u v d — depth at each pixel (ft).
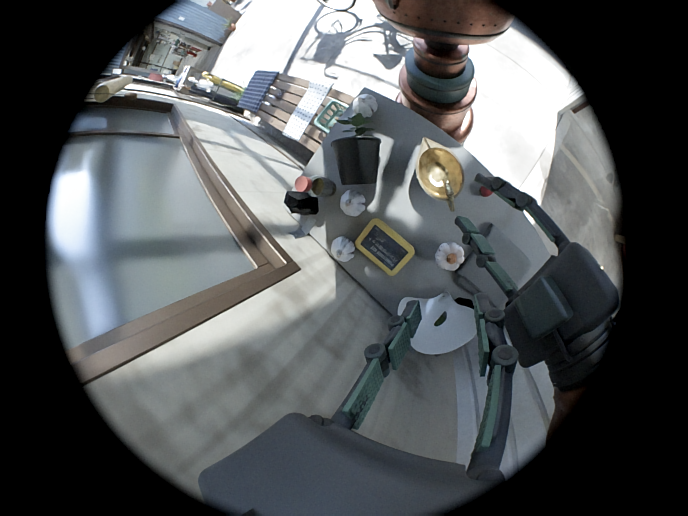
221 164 1.470
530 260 0.705
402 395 0.741
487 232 0.825
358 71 3.047
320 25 2.815
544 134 1.449
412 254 1.035
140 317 0.364
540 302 0.177
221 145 1.840
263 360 0.555
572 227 1.503
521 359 0.205
